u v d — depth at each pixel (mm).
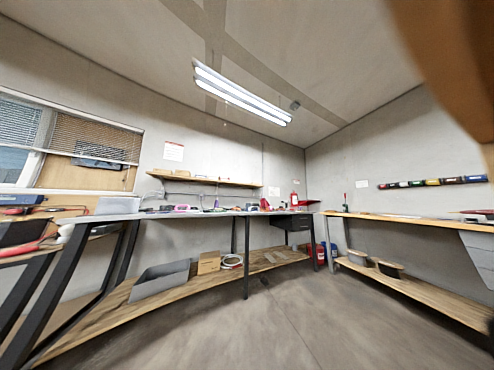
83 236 749
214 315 983
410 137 1540
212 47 1158
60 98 1263
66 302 1099
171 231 1452
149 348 832
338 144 2223
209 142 1826
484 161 326
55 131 1224
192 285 1072
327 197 2311
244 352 779
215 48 1162
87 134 1303
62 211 1130
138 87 1523
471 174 1267
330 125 2119
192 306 1066
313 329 916
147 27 1110
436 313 1240
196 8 995
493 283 895
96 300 1165
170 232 1447
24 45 1259
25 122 1182
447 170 1343
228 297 1147
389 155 1652
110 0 1042
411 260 1467
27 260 724
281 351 790
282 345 816
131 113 1449
